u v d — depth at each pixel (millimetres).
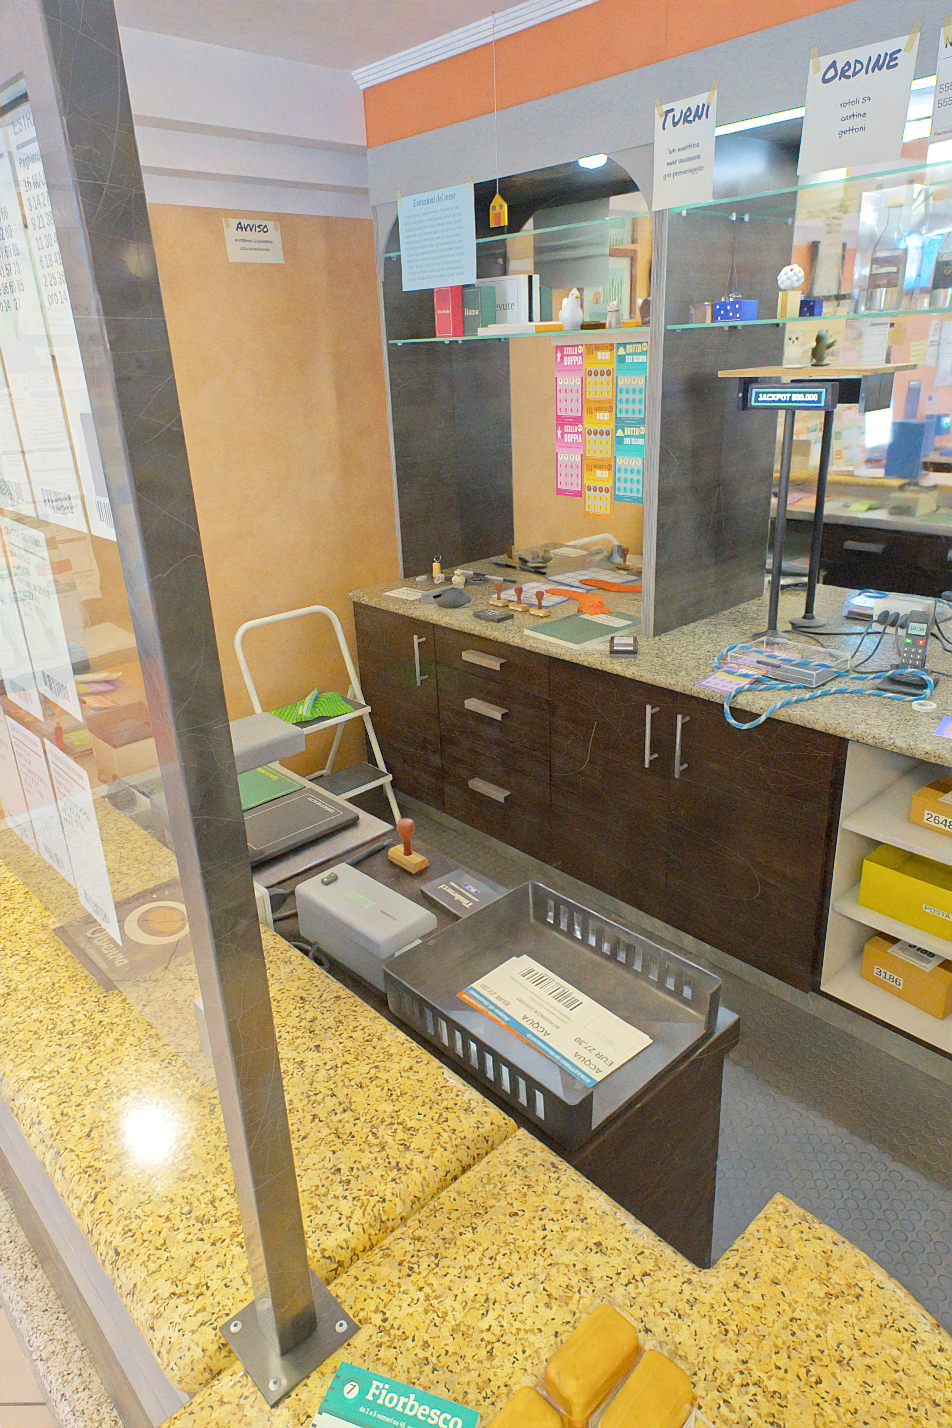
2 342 551
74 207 372
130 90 2346
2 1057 910
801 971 2211
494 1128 806
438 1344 631
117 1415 1249
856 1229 1756
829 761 1995
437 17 2313
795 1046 2200
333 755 3438
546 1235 702
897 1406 587
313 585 3354
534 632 2584
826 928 2146
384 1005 1101
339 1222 719
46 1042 923
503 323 2938
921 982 2111
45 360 511
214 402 2933
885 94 1758
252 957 522
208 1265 692
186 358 2839
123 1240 716
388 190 2798
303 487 3227
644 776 2407
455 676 2881
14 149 462
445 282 2725
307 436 3189
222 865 492
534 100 2330
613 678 2390
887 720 1937
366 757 3731
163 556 428
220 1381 618
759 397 2289
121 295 388
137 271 391
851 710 1995
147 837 1307
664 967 1080
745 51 1924
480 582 3174
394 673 3125
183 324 2809
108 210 378
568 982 1120
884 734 1871
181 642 445
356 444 3333
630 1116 934
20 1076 883
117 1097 850
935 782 2051
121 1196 751
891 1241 1732
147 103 2379
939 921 1986
